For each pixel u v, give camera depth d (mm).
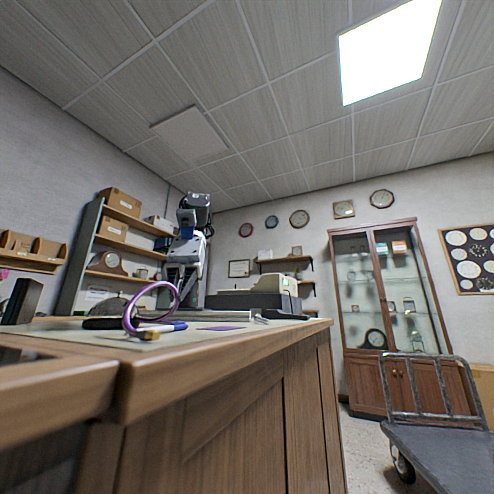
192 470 195
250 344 269
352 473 1325
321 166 2766
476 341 2064
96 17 1386
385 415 1911
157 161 2716
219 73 1702
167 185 3138
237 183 3158
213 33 1457
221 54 1576
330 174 2923
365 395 2017
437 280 2334
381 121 2107
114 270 2072
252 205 3767
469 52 1543
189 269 391
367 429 1830
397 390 1926
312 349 711
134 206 2322
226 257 3669
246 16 1371
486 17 1360
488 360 1993
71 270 1844
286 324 534
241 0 1301
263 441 324
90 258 2049
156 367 143
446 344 1879
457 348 2106
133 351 165
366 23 1365
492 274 2148
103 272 1971
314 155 2575
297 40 1489
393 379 1961
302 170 2845
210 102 1940
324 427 712
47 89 1844
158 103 1955
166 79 1751
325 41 1493
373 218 2819
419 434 1223
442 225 2466
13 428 89
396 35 1425
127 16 1379
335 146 2431
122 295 2281
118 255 2121
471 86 1773
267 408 353
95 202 2035
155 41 1503
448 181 2574
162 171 2910
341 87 1755
